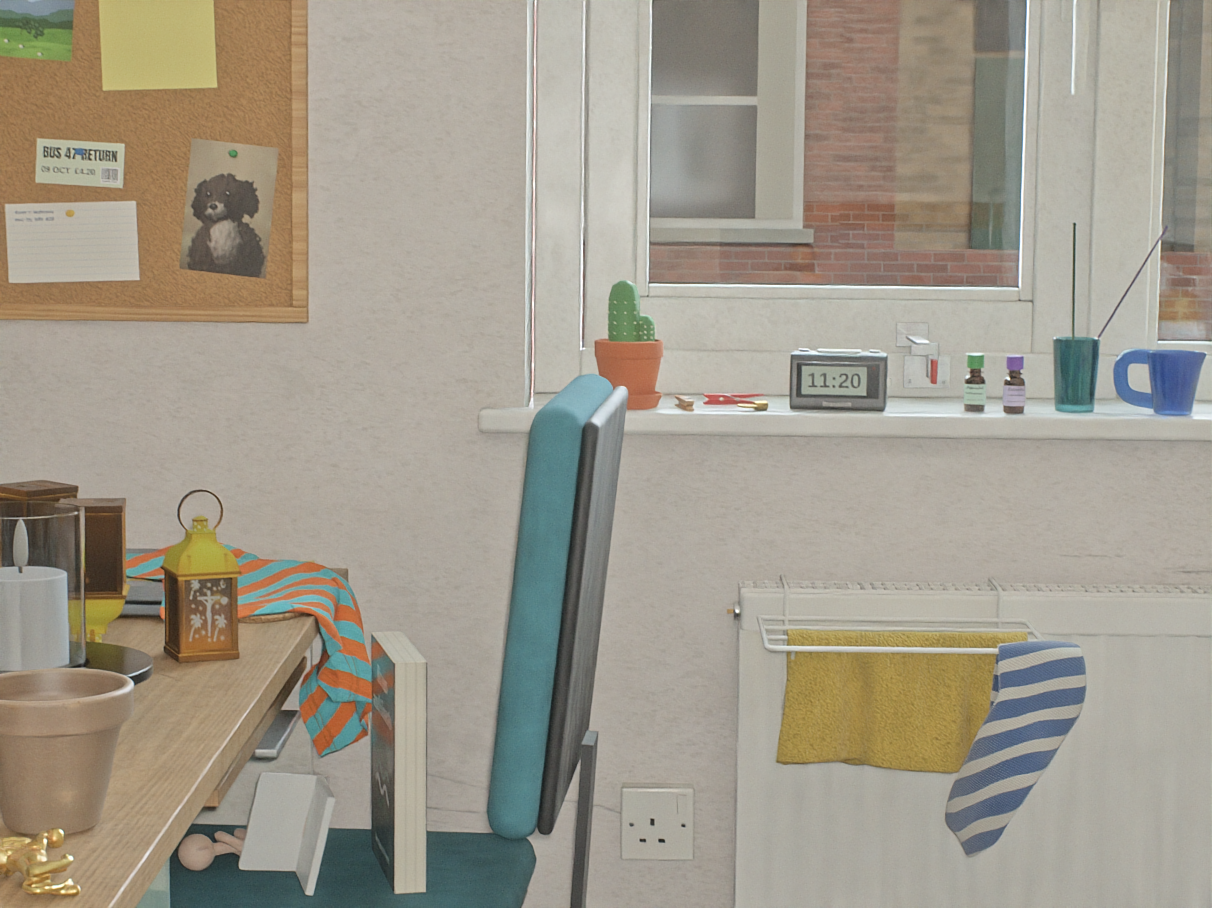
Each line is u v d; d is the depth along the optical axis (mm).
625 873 2948
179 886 2559
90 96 2839
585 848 2533
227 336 2880
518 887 2627
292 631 2470
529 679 2336
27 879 1556
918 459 2889
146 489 2901
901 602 2808
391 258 2868
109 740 1705
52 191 2852
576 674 2421
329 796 2523
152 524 2905
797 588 2818
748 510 2898
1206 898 2846
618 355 2853
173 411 2890
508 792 2351
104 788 1717
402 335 2878
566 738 2391
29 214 2853
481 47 2840
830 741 2685
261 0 2825
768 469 2892
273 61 2833
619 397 2594
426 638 2918
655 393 2913
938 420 2838
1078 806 2839
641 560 2906
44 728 1663
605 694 2924
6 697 1750
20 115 2842
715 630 2914
